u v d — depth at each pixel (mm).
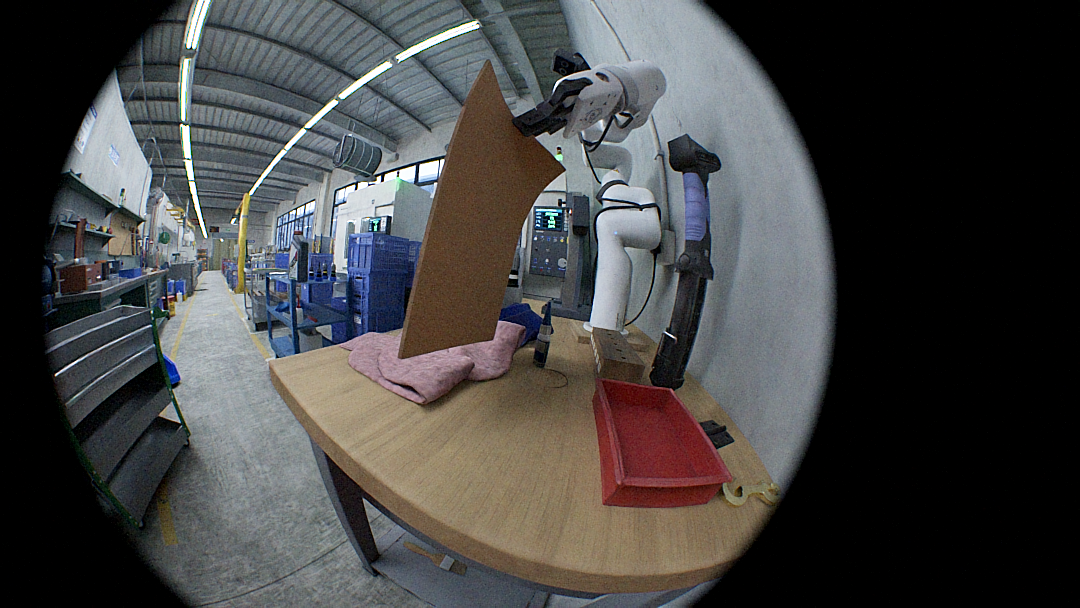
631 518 59
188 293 3504
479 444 154
